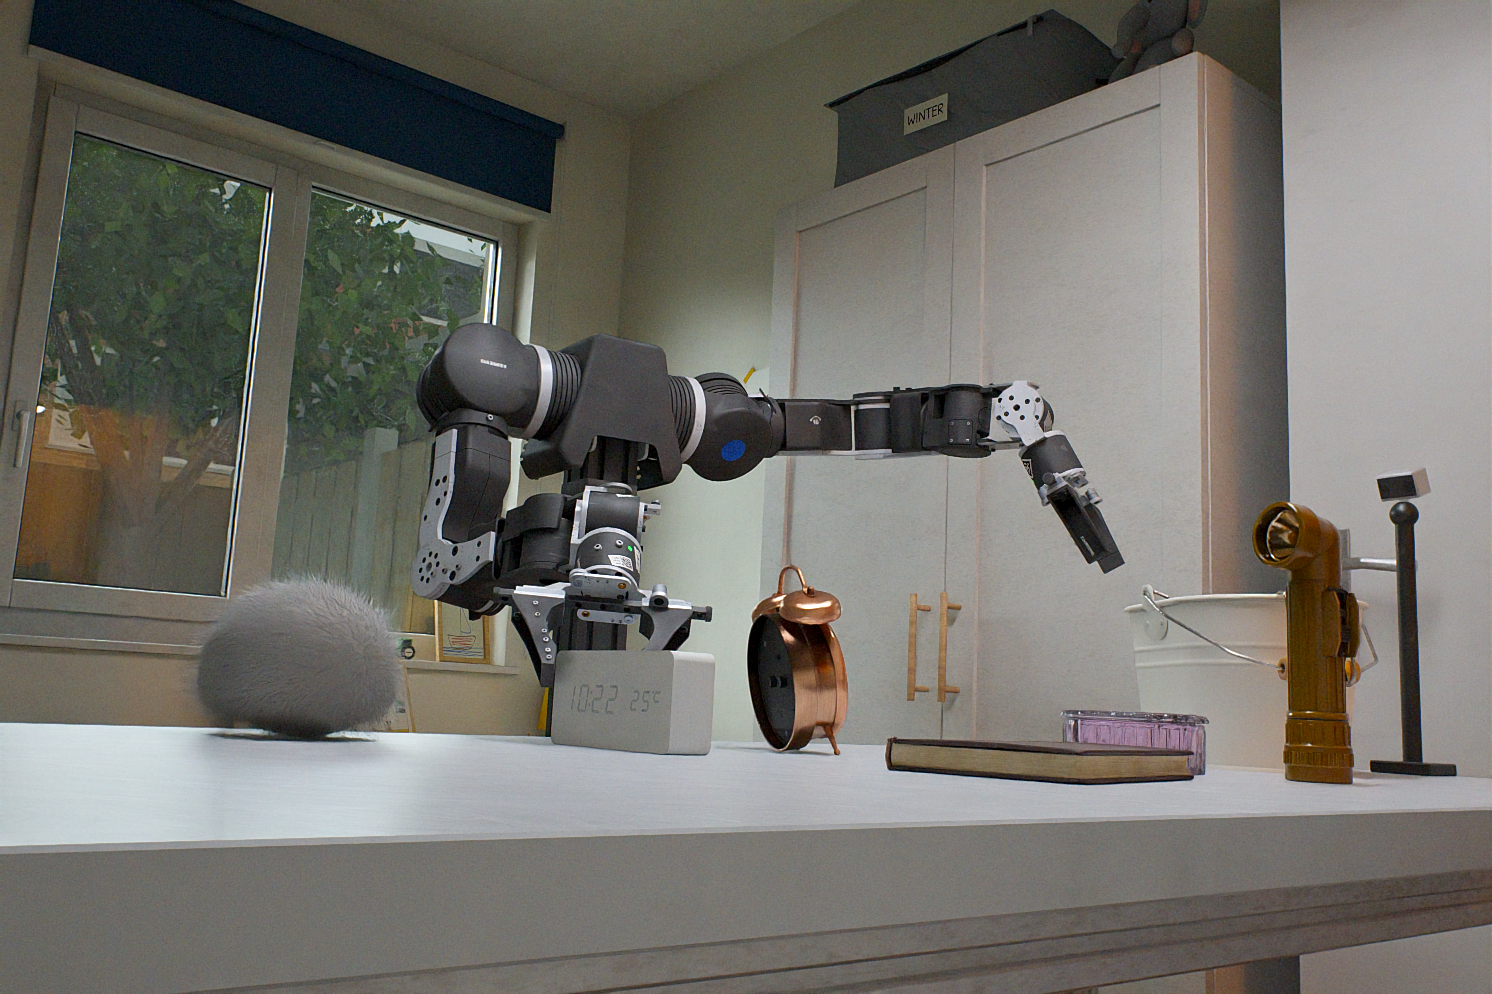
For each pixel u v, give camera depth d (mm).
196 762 580
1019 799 596
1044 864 484
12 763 519
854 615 2235
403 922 326
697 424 1478
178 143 3186
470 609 1300
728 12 3361
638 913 370
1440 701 1555
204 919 296
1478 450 1563
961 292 2143
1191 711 1205
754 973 407
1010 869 471
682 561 3509
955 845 454
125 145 3120
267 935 305
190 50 3130
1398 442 1636
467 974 346
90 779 458
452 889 335
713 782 615
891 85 2430
